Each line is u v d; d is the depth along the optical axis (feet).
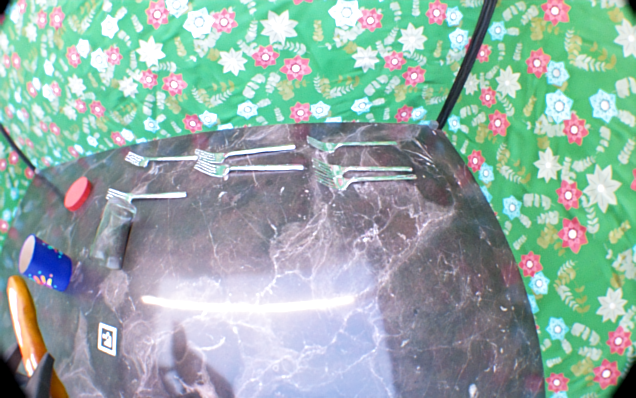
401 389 0.529
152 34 0.727
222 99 1.210
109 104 0.955
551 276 0.582
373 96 1.348
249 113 1.341
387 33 0.973
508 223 0.948
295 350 0.640
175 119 1.242
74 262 0.651
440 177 1.230
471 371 0.529
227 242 0.899
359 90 1.301
